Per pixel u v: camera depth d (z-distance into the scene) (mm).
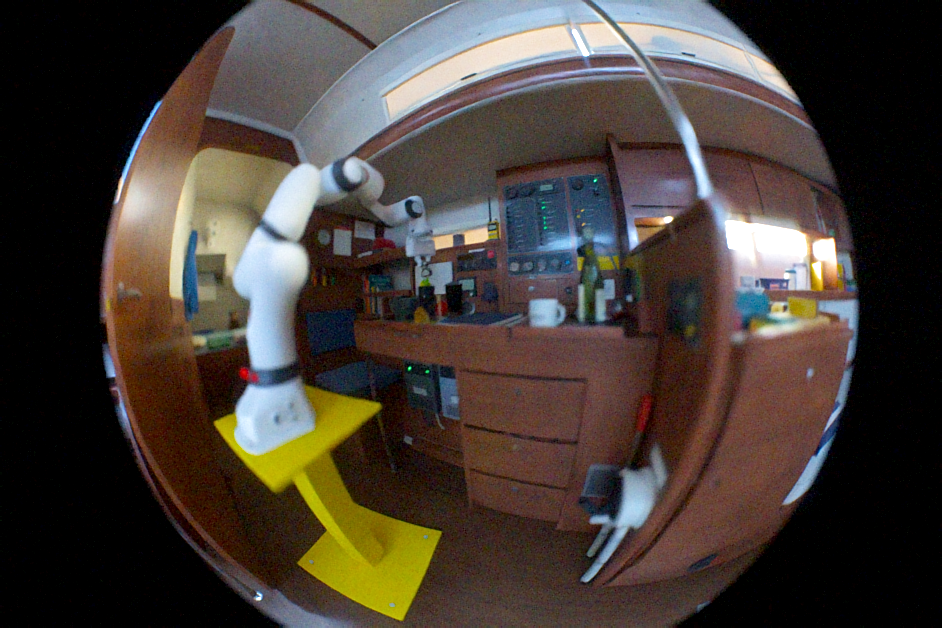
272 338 311
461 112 588
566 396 530
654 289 466
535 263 1009
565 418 533
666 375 361
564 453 536
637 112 486
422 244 962
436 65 526
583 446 513
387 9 264
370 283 1453
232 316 1687
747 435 127
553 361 541
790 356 87
